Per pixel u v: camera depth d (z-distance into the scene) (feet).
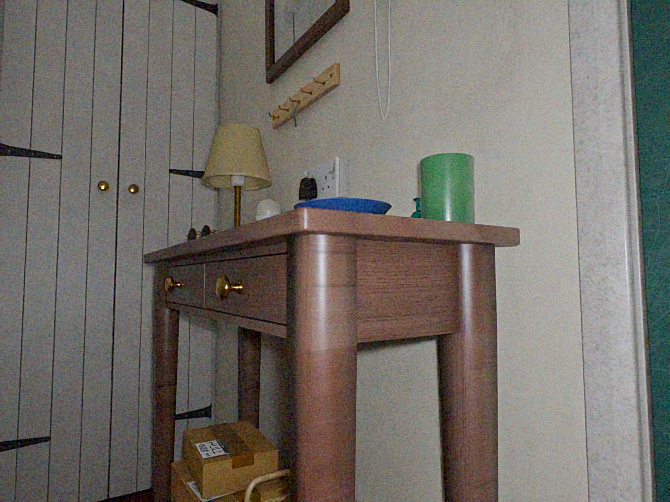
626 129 1.543
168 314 3.467
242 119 4.919
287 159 3.888
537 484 1.781
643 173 1.499
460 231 1.601
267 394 4.085
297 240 1.431
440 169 1.808
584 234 1.610
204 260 2.538
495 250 1.992
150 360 4.964
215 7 5.632
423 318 1.653
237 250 2.070
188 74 5.395
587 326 1.590
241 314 1.976
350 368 1.398
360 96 2.952
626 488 1.470
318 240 1.361
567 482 1.678
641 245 1.509
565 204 1.721
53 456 4.419
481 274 1.769
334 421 1.357
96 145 4.798
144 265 4.990
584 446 1.629
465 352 1.727
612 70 1.557
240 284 1.979
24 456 4.292
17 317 4.327
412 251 1.643
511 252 1.921
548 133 1.792
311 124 3.529
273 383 3.980
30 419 4.335
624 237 1.508
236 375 4.806
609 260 1.536
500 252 1.969
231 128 3.564
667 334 1.424
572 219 1.696
